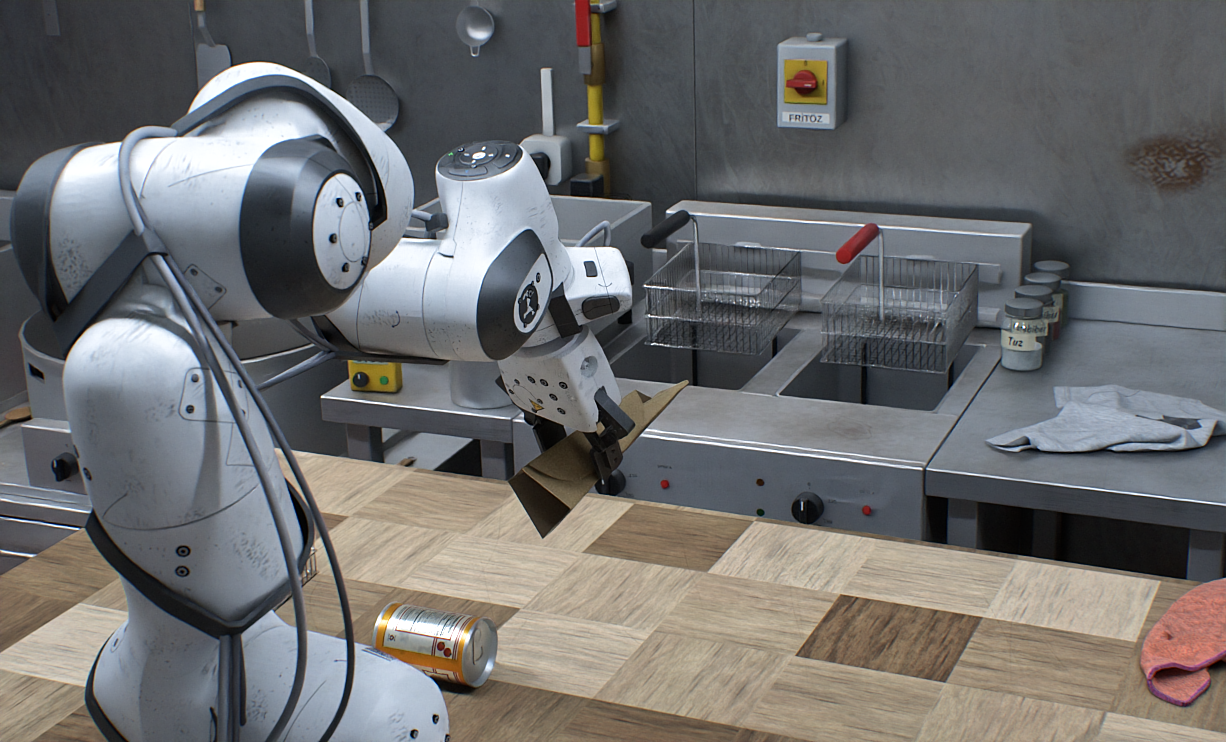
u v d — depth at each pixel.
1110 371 2.870
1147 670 1.951
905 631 2.081
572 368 1.634
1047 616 2.107
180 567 1.121
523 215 1.515
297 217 1.077
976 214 3.164
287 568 1.107
